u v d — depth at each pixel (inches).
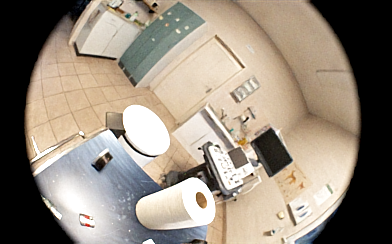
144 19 72.37
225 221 61.94
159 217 8.05
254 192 68.97
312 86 55.98
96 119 40.53
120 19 42.94
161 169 57.31
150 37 67.65
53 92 22.52
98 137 11.89
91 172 8.66
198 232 13.79
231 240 44.67
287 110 83.76
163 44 68.35
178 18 60.67
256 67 79.43
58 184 4.40
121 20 44.27
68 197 4.67
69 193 5.03
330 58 23.85
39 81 14.53
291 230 25.39
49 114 19.25
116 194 9.62
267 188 63.28
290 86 77.12
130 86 77.96
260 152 48.89
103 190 8.63
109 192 9.08
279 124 88.84
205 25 63.64
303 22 25.87
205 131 83.27
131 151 21.68
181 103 103.57
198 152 89.06
